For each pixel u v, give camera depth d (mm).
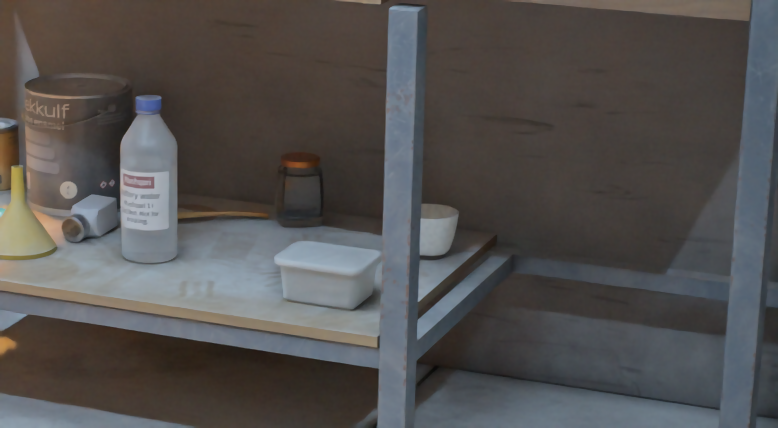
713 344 3224
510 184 3285
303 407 3245
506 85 3244
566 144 3232
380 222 3314
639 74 3157
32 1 3536
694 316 3224
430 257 3129
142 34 3470
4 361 3424
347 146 3378
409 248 2755
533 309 3326
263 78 3405
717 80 3113
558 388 3333
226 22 3404
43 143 3309
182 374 3376
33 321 3613
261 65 3400
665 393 3276
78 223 3179
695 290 3123
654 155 3181
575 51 3187
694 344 3236
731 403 2636
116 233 3244
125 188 3077
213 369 3399
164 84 3479
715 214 3168
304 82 3378
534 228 3289
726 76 3106
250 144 3446
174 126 3492
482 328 3370
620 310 3269
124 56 3494
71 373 3375
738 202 2564
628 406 3262
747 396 2625
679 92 3140
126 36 3483
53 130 3293
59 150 3300
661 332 3252
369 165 3372
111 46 3499
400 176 2731
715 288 3110
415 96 2696
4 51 3583
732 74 3101
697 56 3115
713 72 3112
